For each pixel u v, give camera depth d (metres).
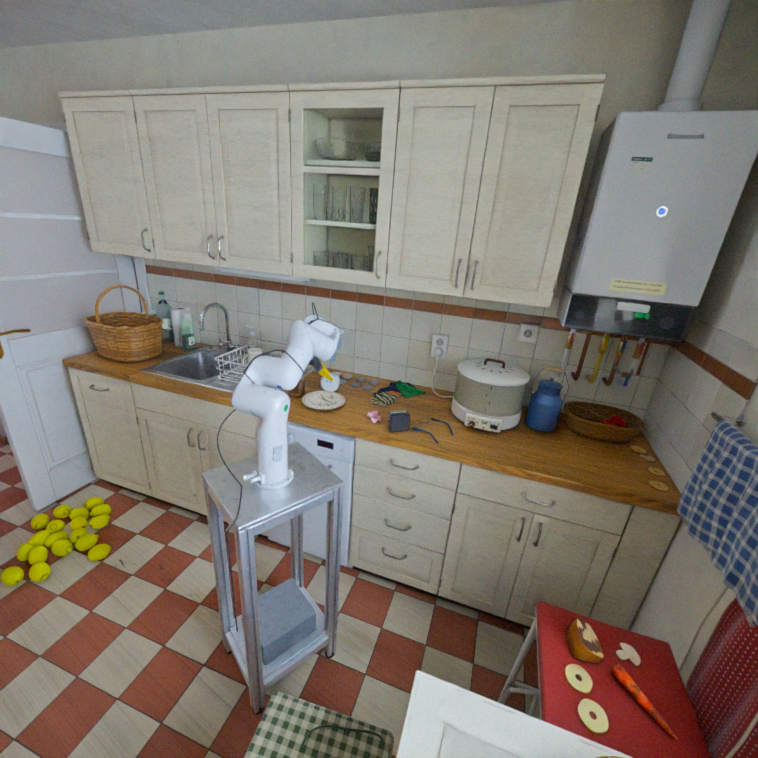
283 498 1.155
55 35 1.987
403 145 1.411
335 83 1.404
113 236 2.003
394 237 1.534
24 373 2.001
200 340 2.458
